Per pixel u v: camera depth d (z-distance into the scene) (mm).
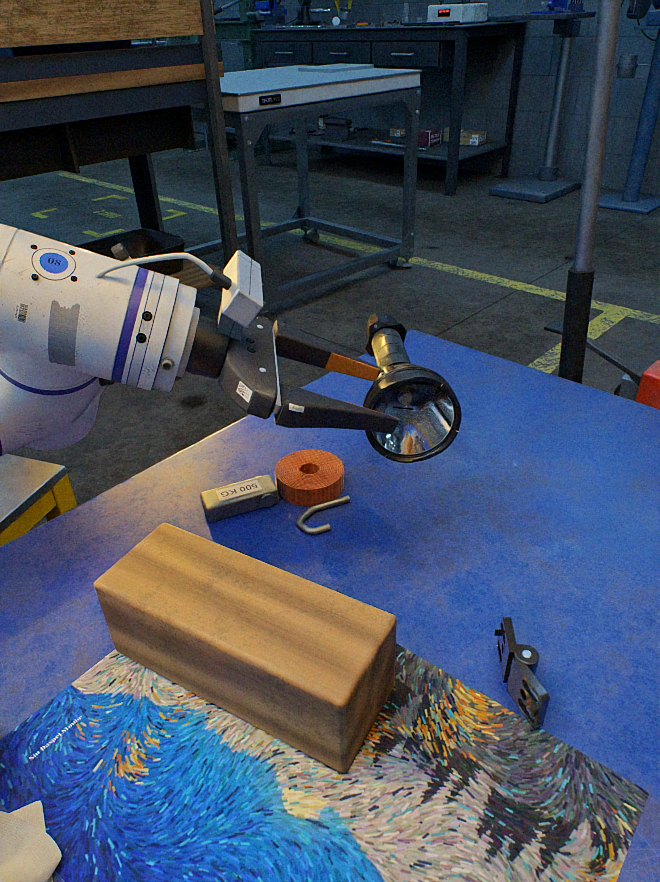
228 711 525
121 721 525
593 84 935
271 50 4493
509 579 640
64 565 679
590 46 3770
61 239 3534
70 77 1631
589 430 857
